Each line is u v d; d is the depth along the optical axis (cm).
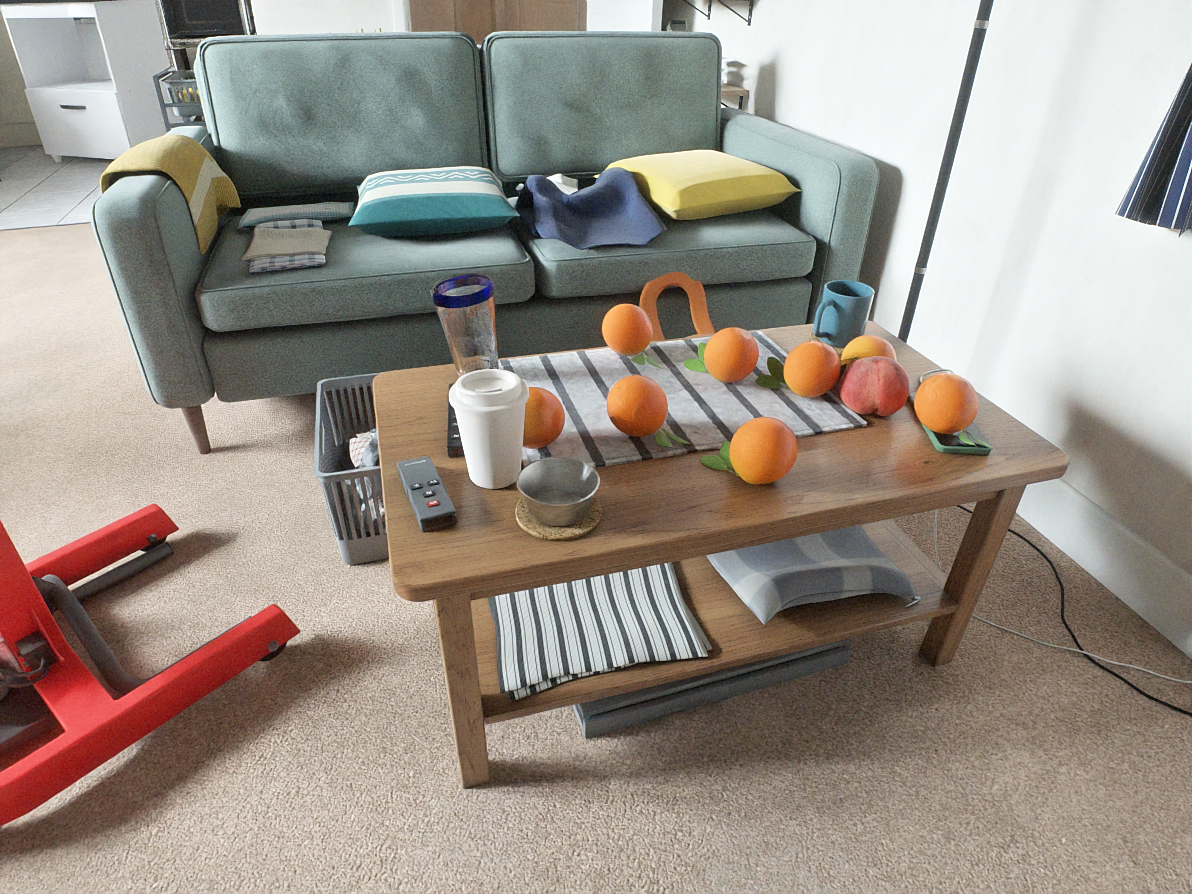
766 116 232.8
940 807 100.0
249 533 145.8
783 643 105.7
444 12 628.8
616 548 80.9
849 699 115.2
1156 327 122.3
